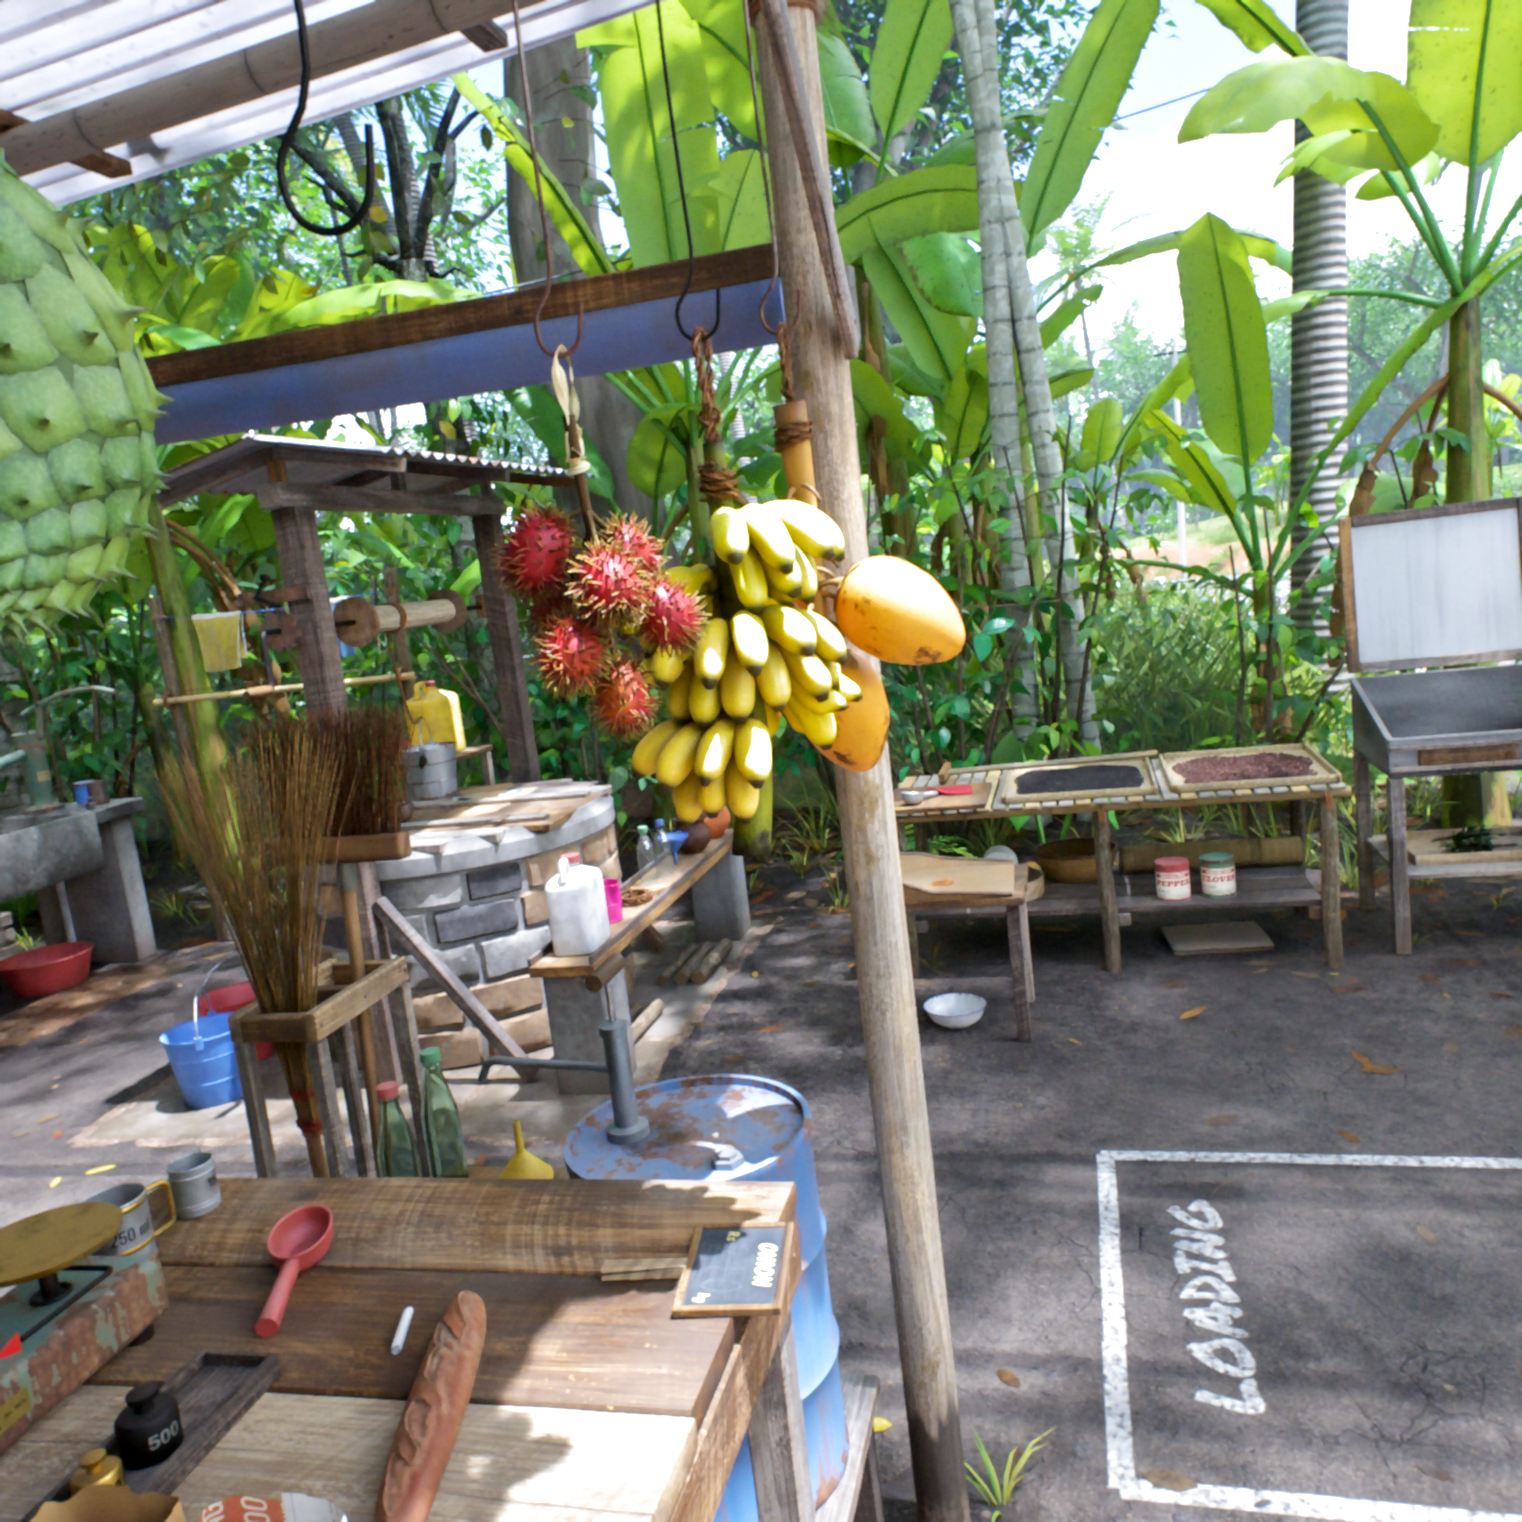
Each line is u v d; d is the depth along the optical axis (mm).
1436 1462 1970
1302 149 6529
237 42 1814
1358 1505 1903
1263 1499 1928
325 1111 1838
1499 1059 3288
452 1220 1407
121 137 1829
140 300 8273
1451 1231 2560
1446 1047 3386
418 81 2009
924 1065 3653
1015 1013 3727
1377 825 5156
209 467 3730
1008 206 5577
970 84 5509
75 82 1822
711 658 1061
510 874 4031
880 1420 2188
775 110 1583
